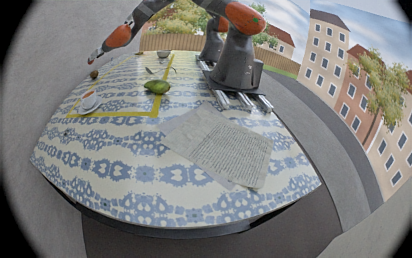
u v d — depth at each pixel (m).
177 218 0.209
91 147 0.265
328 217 0.749
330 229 0.584
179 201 0.240
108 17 0.647
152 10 0.390
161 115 0.448
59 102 0.357
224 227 0.607
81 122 0.318
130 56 1.226
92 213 0.370
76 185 0.150
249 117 0.538
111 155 0.276
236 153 0.375
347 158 1.652
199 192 0.267
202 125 0.442
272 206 0.255
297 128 2.074
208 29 1.005
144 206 0.208
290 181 0.318
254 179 0.311
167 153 0.332
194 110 0.505
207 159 0.341
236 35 0.592
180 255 0.534
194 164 0.323
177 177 0.285
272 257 0.529
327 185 1.141
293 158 0.394
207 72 0.791
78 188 0.149
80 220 0.301
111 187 0.210
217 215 0.230
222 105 0.540
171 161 0.316
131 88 0.573
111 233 0.451
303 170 0.355
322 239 0.515
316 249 0.429
